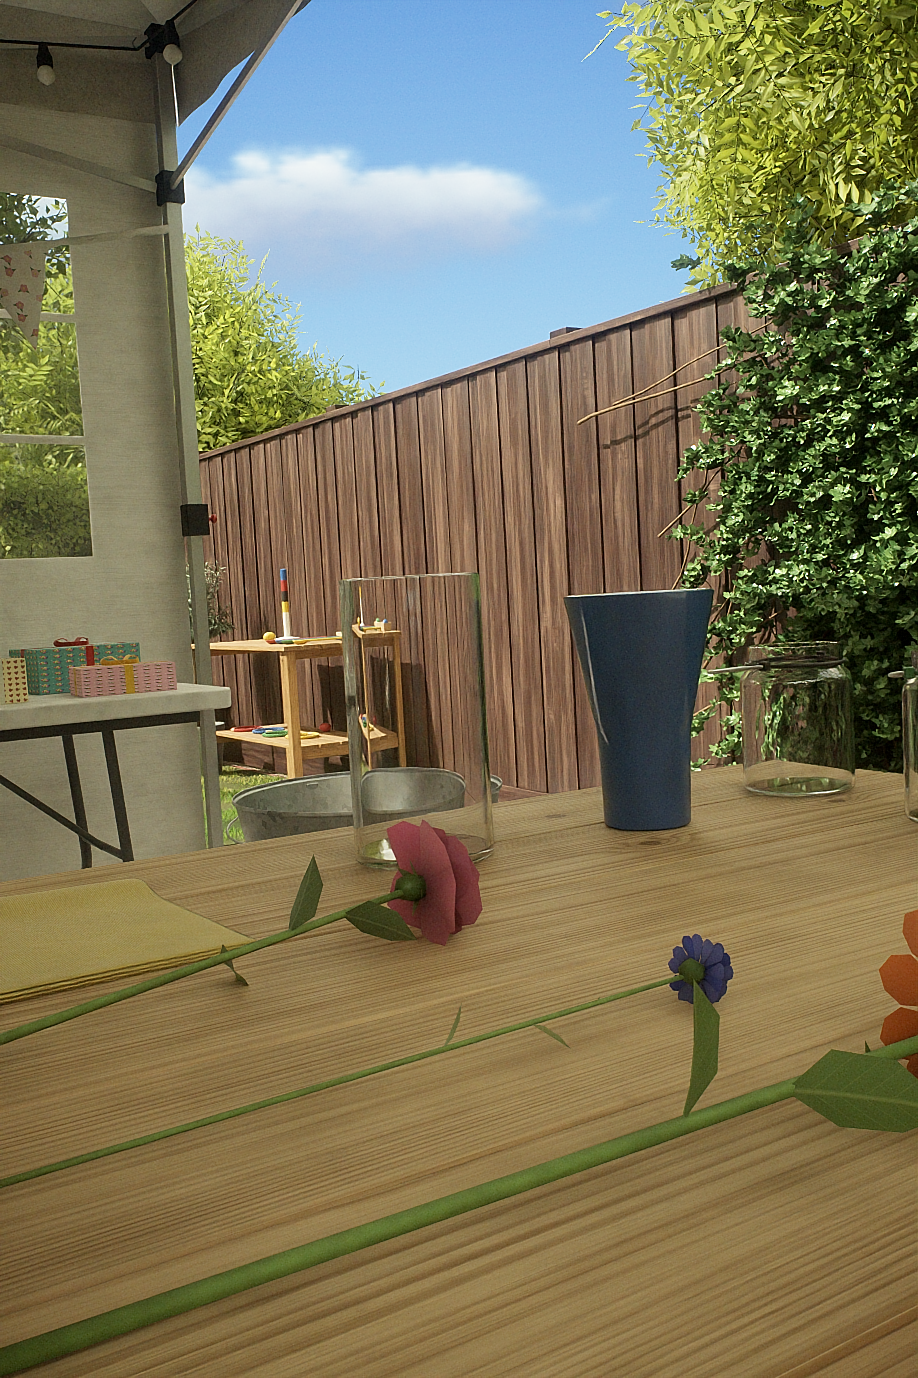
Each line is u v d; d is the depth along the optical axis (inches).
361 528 233.65
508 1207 14.75
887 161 287.72
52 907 29.93
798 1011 20.80
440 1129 16.99
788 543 139.27
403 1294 13.04
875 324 127.90
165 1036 21.25
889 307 123.22
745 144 345.94
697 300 154.16
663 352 161.05
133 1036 21.34
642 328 164.32
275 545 266.27
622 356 167.65
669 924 26.46
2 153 127.29
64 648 111.93
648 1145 14.63
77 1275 13.76
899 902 27.21
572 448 179.00
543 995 22.32
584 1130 16.72
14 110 127.80
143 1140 16.63
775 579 142.56
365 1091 18.43
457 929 26.36
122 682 106.24
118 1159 16.61
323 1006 22.37
